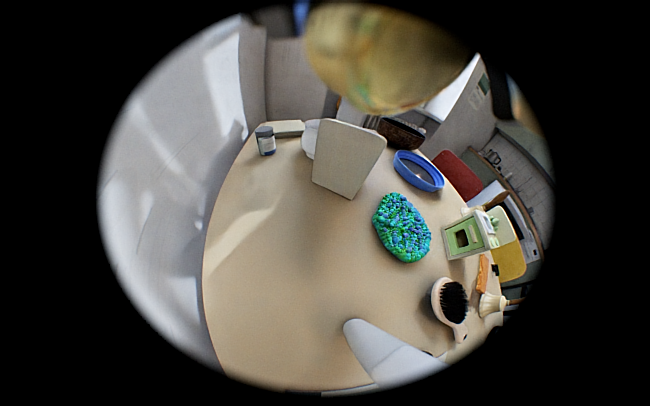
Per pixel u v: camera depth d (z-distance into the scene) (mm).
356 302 112
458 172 482
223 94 164
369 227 186
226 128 229
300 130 320
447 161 536
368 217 197
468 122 663
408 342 63
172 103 57
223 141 229
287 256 141
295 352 56
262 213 173
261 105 464
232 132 265
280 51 262
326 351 61
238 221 157
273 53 264
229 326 62
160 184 77
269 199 190
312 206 195
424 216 218
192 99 89
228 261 119
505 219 86
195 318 56
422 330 74
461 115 610
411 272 143
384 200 195
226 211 162
